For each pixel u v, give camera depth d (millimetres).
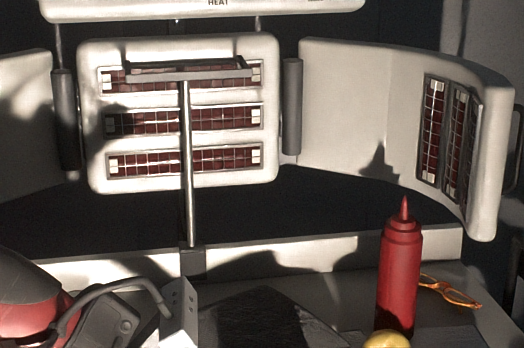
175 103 1080
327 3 680
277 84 1105
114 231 1520
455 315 1057
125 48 1041
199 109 1089
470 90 947
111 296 661
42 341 607
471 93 942
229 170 1131
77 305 600
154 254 1104
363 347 918
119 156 1095
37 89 1055
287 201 1565
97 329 641
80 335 626
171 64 1052
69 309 603
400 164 1105
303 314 992
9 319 596
